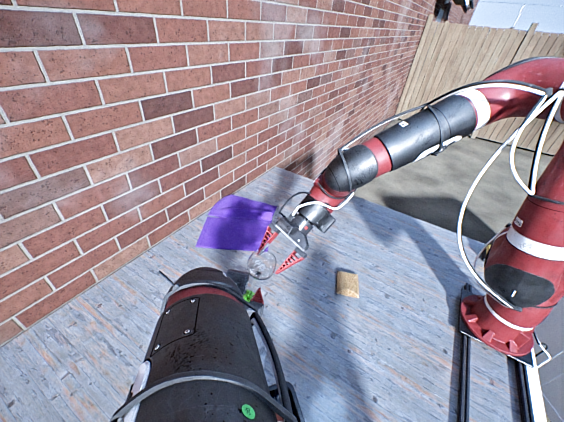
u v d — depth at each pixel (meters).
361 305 0.912
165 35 0.843
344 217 1.311
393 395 0.698
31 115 0.640
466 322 0.853
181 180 1.139
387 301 0.934
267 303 0.888
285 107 1.656
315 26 1.595
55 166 0.722
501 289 0.591
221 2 0.973
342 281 0.956
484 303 0.835
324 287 0.960
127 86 0.803
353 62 2.381
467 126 0.514
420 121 0.518
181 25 0.876
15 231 0.701
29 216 0.715
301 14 1.426
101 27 0.692
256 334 0.796
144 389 0.143
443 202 3.189
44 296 0.830
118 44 0.740
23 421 0.595
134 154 0.907
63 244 0.819
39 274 0.793
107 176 0.856
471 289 0.983
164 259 1.004
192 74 0.984
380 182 3.463
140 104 0.859
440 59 4.904
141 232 1.061
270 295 0.914
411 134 0.515
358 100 2.975
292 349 0.773
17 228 0.702
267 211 1.230
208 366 0.152
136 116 0.863
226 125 1.251
